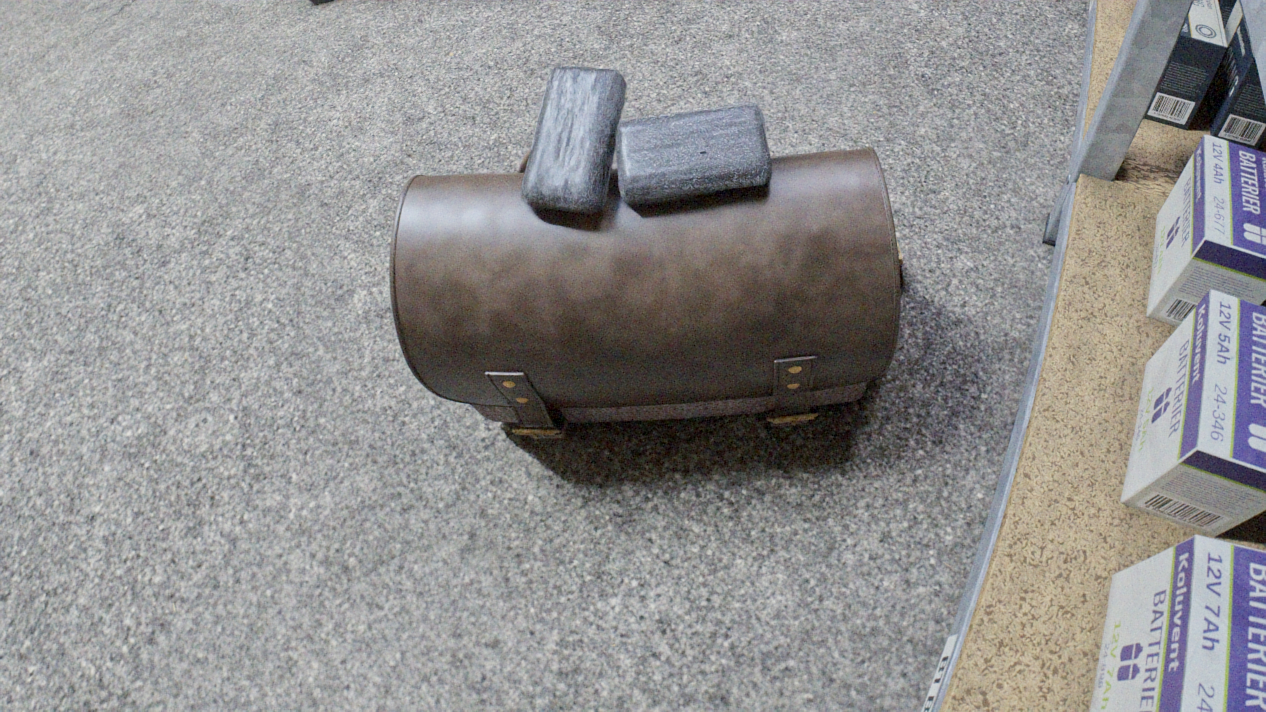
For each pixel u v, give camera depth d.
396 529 0.415
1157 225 0.510
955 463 0.464
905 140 0.787
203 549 0.371
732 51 0.946
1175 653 0.197
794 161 0.437
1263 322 0.322
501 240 0.392
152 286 0.582
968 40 0.948
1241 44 0.572
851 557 0.408
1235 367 0.302
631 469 0.473
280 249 0.646
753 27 0.993
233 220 0.675
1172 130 0.610
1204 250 0.386
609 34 0.989
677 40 0.972
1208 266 0.390
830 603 0.380
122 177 0.718
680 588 0.393
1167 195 0.542
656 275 0.385
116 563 0.343
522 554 0.409
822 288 0.387
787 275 0.388
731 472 0.471
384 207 0.707
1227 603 0.203
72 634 0.289
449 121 0.833
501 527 0.426
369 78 0.908
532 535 0.422
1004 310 0.583
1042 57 0.907
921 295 0.607
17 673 0.254
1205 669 0.182
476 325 0.375
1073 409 0.391
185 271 0.606
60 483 0.384
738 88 0.879
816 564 0.405
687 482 0.464
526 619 0.368
